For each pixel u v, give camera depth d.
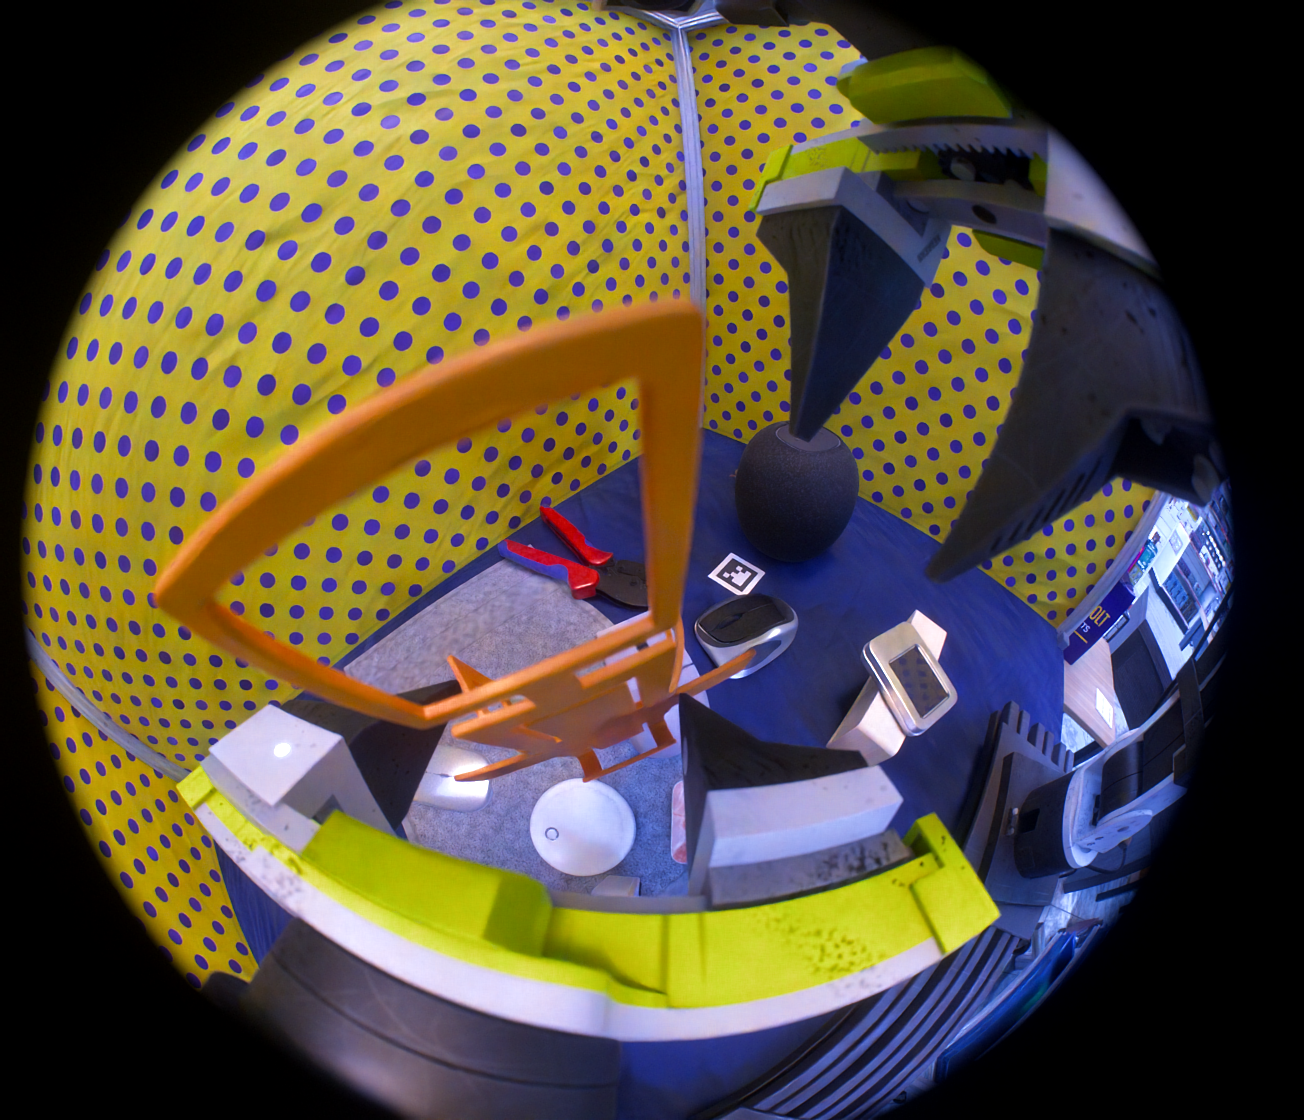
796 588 0.388
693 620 0.372
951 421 0.316
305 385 0.204
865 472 0.468
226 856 0.122
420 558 0.395
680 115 0.231
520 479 0.454
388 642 0.368
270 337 0.153
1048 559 0.258
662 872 0.205
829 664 0.318
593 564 0.409
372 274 0.193
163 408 0.088
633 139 0.239
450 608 0.399
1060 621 0.256
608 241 0.334
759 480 0.345
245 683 0.244
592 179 0.260
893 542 0.424
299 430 0.220
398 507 0.343
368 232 0.162
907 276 0.050
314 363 0.201
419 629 0.380
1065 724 0.614
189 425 0.121
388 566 0.364
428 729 0.097
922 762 0.227
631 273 0.387
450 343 0.292
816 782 0.053
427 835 0.221
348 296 0.189
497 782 0.261
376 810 0.064
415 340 0.264
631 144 0.244
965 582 0.359
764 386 0.518
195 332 0.086
